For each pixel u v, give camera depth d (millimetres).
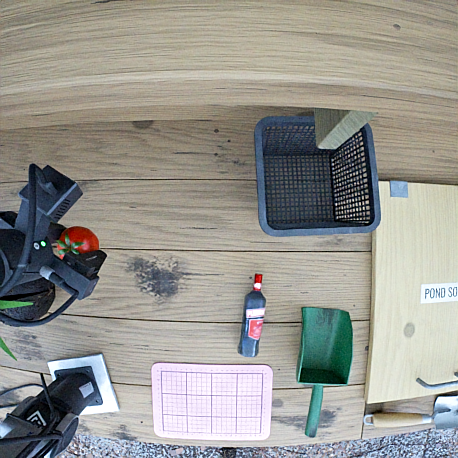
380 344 466
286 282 492
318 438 474
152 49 92
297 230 376
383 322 469
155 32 92
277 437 474
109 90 98
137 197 502
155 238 497
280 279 493
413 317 469
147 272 493
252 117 496
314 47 92
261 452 1282
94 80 93
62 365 475
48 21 93
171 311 490
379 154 506
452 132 494
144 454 1283
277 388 484
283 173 501
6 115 111
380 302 471
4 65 92
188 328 488
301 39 92
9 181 506
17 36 93
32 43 92
